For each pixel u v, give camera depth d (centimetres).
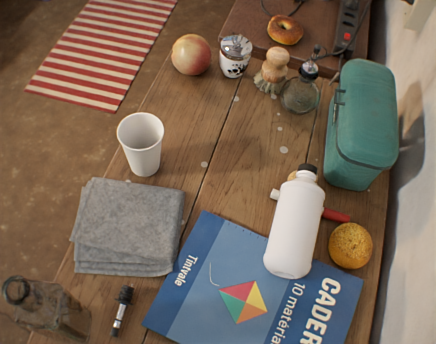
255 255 59.8
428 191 58.1
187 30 189.2
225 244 60.3
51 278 124.6
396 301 56.8
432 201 55.7
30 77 166.6
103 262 57.9
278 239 54.9
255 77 78.6
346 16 103.6
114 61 174.2
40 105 159.3
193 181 66.6
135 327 54.0
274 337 53.8
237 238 60.9
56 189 141.0
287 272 53.6
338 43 97.2
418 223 58.4
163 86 76.4
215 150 70.1
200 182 66.7
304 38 102.3
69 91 163.5
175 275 57.1
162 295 55.5
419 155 65.7
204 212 62.6
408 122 75.6
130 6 194.8
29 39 178.8
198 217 63.5
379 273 67.6
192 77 78.2
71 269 57.2
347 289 58.2
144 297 56.3
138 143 66.2
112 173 66.0
